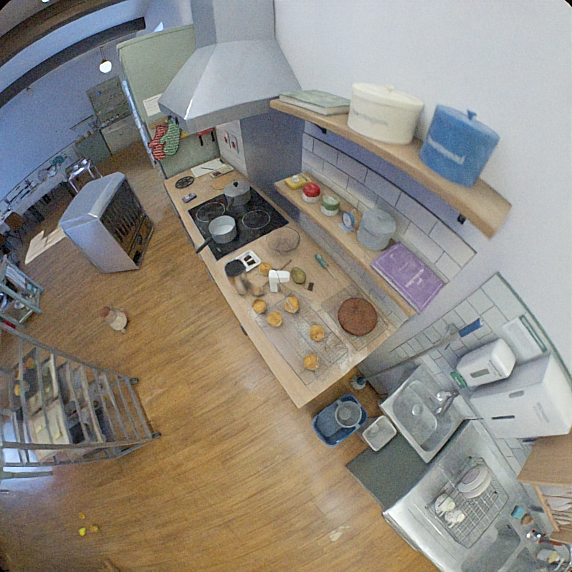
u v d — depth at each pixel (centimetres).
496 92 22.4
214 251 127.6
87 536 74.0
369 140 42.9
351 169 75.5
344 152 74.6
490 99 24.7
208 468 136.3
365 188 75.5
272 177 131.8
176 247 248.8
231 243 130.5
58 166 291.0
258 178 149.8
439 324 76.1
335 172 83.8
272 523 113.3
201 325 199.5
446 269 62.2
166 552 87.4
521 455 47.8
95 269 236.4
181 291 218.0
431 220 58.6
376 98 35.0
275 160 117.2
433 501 58.6
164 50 86.4
